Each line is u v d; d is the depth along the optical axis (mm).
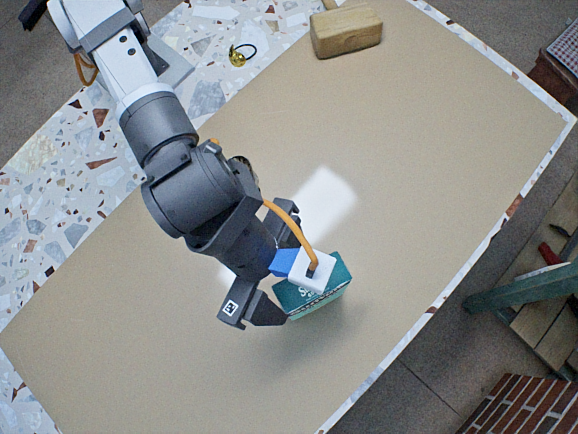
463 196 715
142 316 683
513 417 1051
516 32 1723
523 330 1191
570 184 1311
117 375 657
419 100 770
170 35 843
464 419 1310
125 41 377
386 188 725
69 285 703
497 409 1170
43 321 687
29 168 775
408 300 672
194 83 805
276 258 441
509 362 1351
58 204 750
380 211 715
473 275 1443
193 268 702
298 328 668
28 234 736
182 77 798
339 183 732
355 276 687
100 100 808
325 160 744
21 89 1765
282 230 477
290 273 413
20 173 773
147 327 678
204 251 387
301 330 667
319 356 654
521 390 1135
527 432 927
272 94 786
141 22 650
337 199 724
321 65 799
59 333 680
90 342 674
